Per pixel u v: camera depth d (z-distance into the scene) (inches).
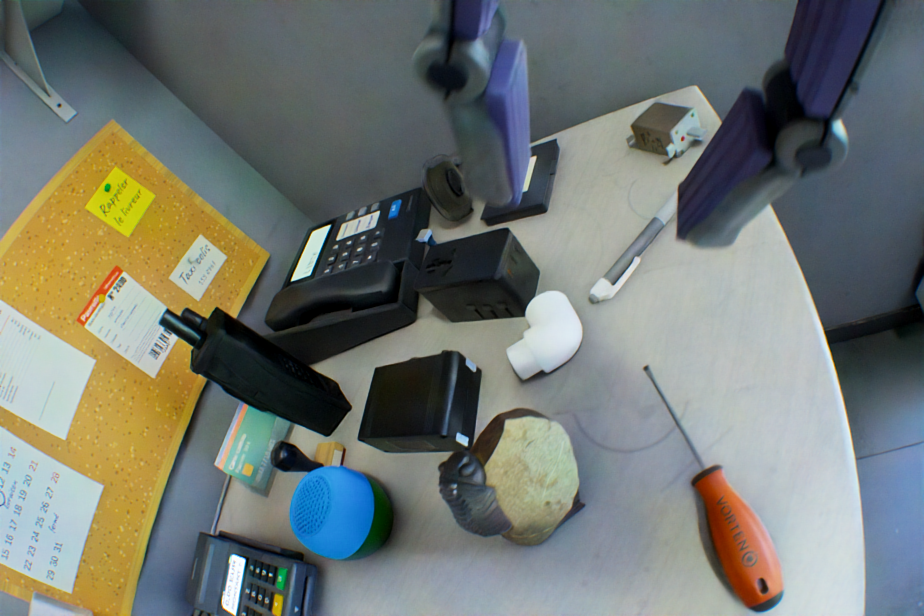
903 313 20.19
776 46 10.96
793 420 5.88
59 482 9.93
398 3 13.52
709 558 5.50
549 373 10.27
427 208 19.12
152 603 11.73
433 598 8.14
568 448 7.30
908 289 18.49
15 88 9.21
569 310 9.84
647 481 7.18
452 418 9.71
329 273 17.26
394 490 10.93
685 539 6.00
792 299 7.10
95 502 11.10
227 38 15.03
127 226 15.06
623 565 6.40
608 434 8.33
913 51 7.37
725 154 2.18
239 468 14.26
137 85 15.81
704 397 7.41
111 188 14.33
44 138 11.18
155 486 13.90
